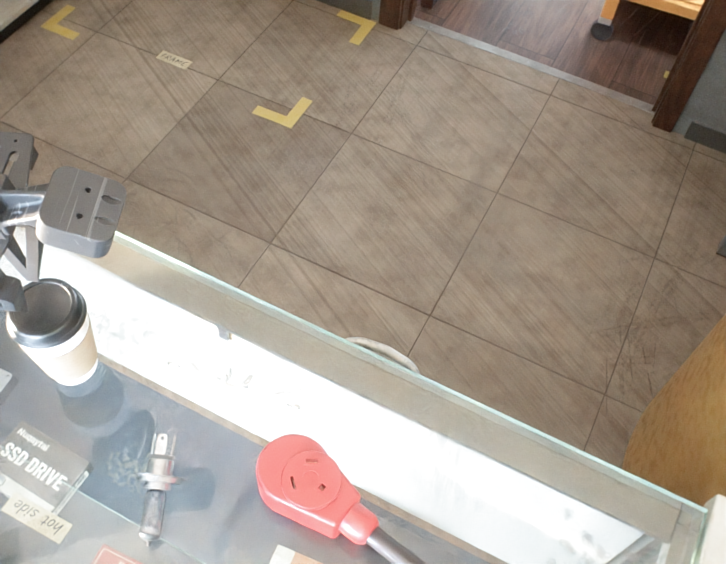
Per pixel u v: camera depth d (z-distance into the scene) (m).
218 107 2.255
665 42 2.531
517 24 2.538
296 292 1.916
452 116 2.284
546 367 1.836
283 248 1.988
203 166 2.127
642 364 1.852
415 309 1.908
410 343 1.854
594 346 1.874
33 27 2.413
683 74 2.127
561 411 1.774
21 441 1.037
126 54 2.362
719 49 2.036
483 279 1.966
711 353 1.355
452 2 2.584
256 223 2.028
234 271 1.940
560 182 2.161
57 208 0.473
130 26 2.435
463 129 2.256
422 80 2.363
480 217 2.077
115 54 2.360
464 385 1.798
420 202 2.095
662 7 2.332
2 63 2.316
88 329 0.667
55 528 0.816
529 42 2.490
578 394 1.801
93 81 2.290
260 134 2.204
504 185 2.144
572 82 2.391
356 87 2.331
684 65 2.105
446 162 2.181
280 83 2.323
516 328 1.891
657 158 2.234
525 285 1.962
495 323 1.895
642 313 1.933
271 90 2.305
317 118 2.250
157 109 2.239
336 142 2.202
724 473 1.201
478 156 2.200
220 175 2.112
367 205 2.080
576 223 2.083
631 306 1.944
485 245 2.026
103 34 2.412
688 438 1.342
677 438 1.393
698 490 1.284
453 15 2.546
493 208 2.096
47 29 2.408
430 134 2.238
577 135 2.268
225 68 2.348
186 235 1.994
